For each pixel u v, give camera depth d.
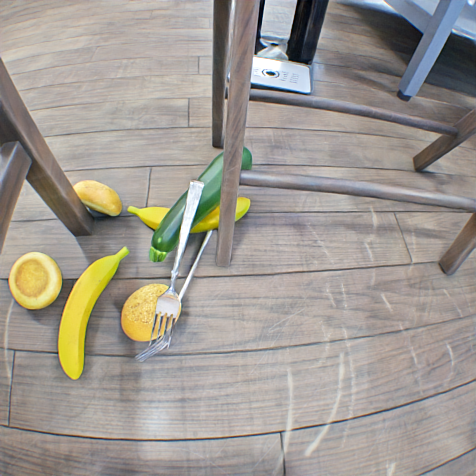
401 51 0.851
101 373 0.309
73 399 0.290
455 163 0.553
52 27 0.784
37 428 0.266
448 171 0.535
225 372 0.323
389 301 0.380
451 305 0.382
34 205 0.417
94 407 0.289
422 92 0.703
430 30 0.492
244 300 0.369
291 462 0.274
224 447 0.280
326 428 0.295
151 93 0.576
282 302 0.371
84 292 0.327
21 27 0.808
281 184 0.298
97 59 0.652
